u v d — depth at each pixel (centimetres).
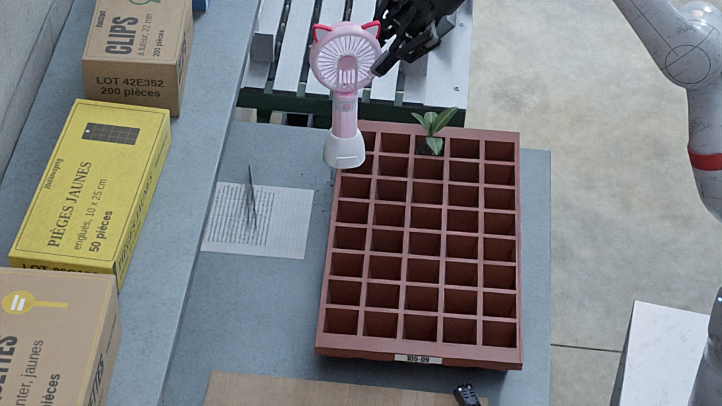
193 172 172.0
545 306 237.4
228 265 241.0
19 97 174.9
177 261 161.5
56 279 146.4
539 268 243.5
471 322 227.0
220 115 179.6
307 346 229.1
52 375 137.6
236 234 246.1
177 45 176.2
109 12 180.3
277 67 277.5
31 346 140.0
